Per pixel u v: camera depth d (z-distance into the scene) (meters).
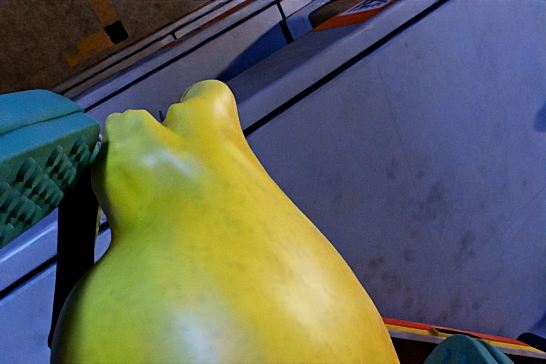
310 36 0.289
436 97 0.287
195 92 0.094
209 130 0.088
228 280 0.072
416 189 0.289
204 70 0.589
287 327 0.071
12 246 0.197
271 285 0.074
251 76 0.268
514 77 0.315
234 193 0.082
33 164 0.060
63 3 1.012
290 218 0.085
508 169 0.325
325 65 0.249
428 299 0.306
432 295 0.308
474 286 0.325
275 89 0.238
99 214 0.114
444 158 0.296
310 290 0.076
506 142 0.320
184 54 0.588
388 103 0.271
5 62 0.978
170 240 0.076
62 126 0.071
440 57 0.284
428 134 0.288
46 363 0.206
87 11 1.035
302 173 0.251
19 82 0.994
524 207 0.338
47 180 0.069
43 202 0.076
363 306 0.083
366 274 0.280
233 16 0.597
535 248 0.350
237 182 0.084
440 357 0.093
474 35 0.294
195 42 0.579
